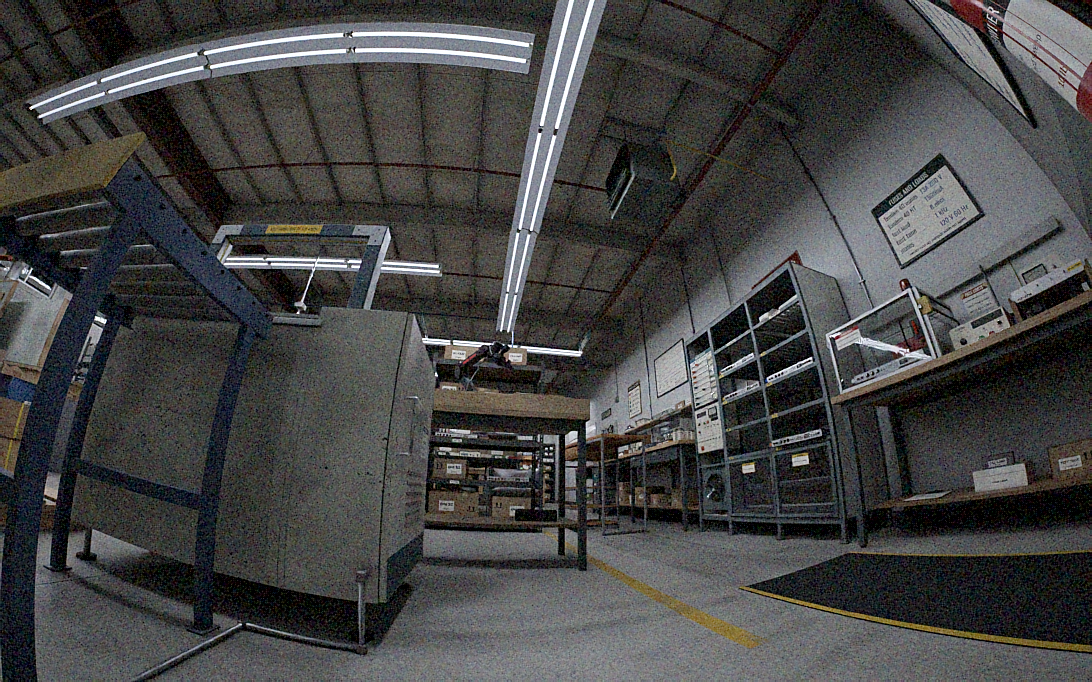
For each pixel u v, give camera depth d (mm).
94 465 474
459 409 1773
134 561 610
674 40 2078
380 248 1320
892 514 1573
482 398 1819
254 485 697
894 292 1714
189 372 735
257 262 3563
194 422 698
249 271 4785
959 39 451
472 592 1200
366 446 811
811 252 2460
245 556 628
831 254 2250
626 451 4717
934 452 1373
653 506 3912
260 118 2374
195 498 553
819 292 2064
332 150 3023
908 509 1421
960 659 287
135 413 642
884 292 1794
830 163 2146
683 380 4485
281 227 1251
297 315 3167
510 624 896
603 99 2699
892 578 781
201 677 314
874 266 1863
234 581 789
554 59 1763
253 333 743
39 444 185
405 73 2349
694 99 2595
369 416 838
